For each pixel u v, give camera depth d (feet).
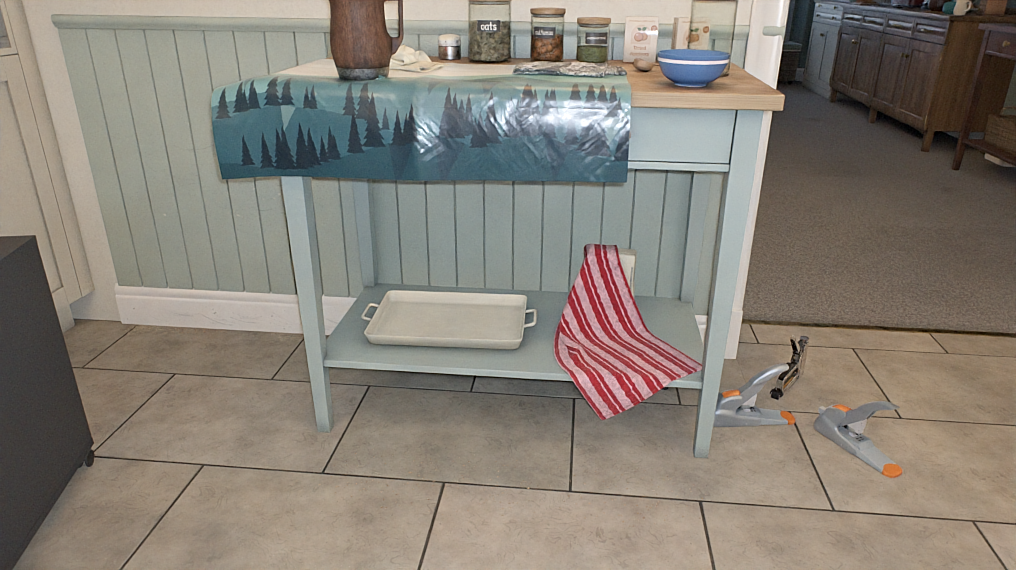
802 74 27.263
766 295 8.936
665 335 6.370
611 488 5.554
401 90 4.778
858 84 20.218
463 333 6.351
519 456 5.913
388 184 7.125
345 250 7.480
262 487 5.530
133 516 5.223
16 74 6.736
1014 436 6.236
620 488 5.555
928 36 16.178
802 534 5.114
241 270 7.698
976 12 16.743
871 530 5.158
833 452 5.999
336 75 5.217
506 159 4.834
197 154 7.199
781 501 5.435
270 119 4.903
